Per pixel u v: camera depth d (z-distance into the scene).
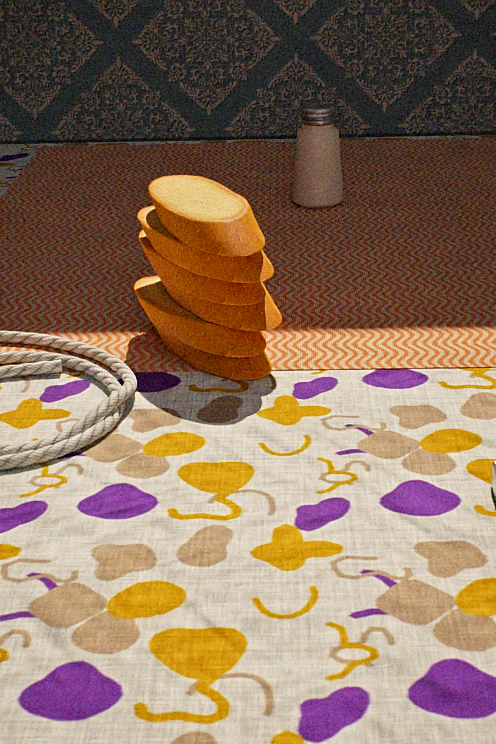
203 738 0.577
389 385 0.937
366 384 0.940
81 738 0.579
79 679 0.619
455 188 1.441
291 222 1.331
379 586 0.689
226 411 0.902
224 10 1.633
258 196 1.430
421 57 1.652
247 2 1.629
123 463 0.831
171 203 0.966
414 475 0.806
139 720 0.589
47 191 1.473
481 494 0.781
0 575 0.709
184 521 0.759
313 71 1.662
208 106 1.684
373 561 0.712
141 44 1.653
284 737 0.576
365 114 1.684
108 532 0.749
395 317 1.065
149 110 1.688
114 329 1.055
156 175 1.530
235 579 0.699
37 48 1.658
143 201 1.422
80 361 0.969
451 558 0.713
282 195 1.431
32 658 0.636
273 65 1.660
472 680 0.611
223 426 0.880
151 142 1.699
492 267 1.179
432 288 1.130
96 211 1.389
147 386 0.947
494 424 0.872
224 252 0.911
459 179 1.477
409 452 0.836
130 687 0.612
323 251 1.237
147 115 1.691
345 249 1.241
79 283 1.166
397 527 0.746
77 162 1.601
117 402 0.886
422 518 0.755
